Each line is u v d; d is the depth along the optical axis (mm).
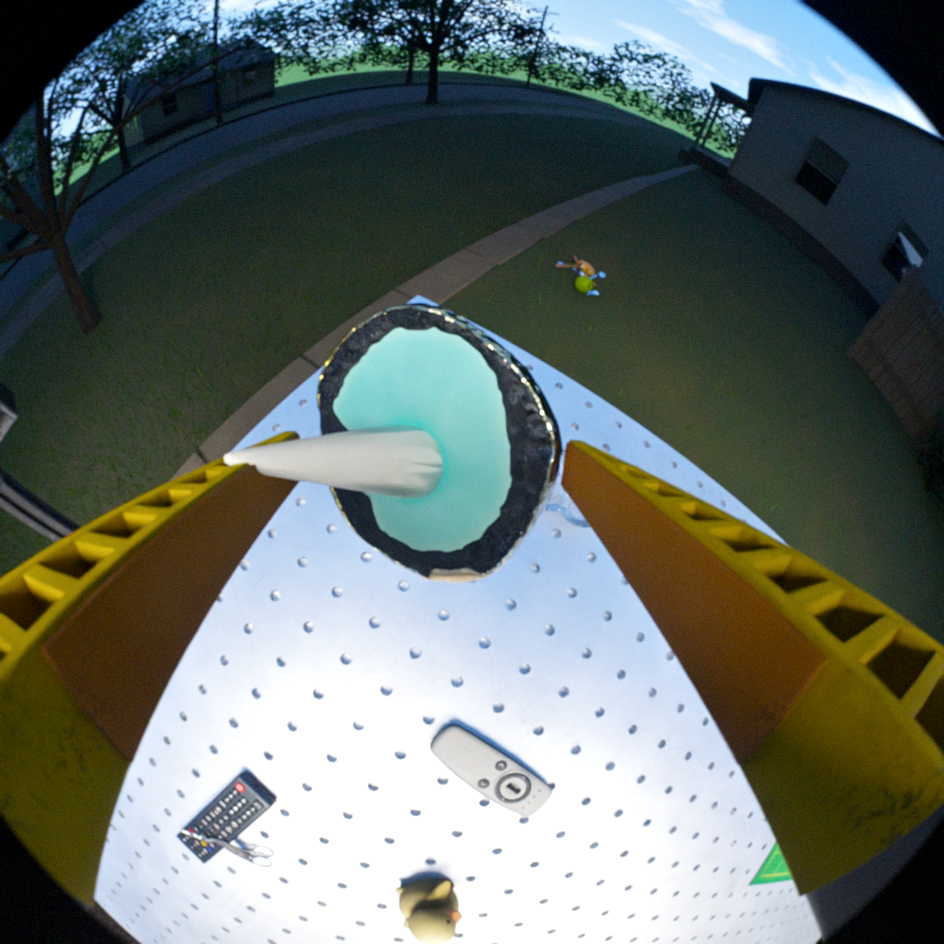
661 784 308
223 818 216
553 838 274
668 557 57
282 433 97
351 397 126
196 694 292
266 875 197
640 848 263
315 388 486
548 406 108
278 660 338
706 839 261
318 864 224
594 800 299
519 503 115
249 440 438
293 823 247
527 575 412
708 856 244
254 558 376
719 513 59
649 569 62
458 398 114
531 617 392
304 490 420
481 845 265
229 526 61
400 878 232
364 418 126
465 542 127
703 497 492
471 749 304
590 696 358
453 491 123
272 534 403
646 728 343
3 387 89
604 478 83
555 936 190
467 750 303
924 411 1973
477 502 122
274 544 387
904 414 2272
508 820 284
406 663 354
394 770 299
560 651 378
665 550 58
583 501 95
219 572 56
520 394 107
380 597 381
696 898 203
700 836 265
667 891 220
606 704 354
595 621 397
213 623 334
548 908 219
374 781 290
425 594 389
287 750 289
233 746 276
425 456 115
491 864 253
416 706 335
